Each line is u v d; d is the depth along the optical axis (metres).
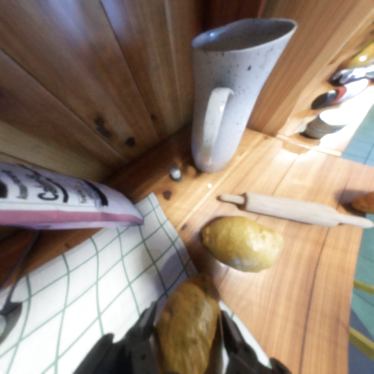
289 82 0.234
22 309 0.172
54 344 0.153
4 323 0.158
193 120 0.172
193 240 0.192
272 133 0.313
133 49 0.185
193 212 0.218
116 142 0.246
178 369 0.084
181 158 0.300
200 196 0.235
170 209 0.225
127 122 0.237
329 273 0.164
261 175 0.251
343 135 0.293
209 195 0.235
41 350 0.152
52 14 0.134
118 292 0.167
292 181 0.238
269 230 0.125
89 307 0.164
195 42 0.123
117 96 0.201
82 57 0.157
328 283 0.159
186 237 0.196
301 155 0.272
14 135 0.157
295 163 0.261
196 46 0.127
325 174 0.241
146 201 0.238
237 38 0.143
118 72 0.186
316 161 0.260
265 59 0.094
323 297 0.153
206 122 0.104
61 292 0.175
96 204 0.123
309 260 0.171
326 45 0.191
